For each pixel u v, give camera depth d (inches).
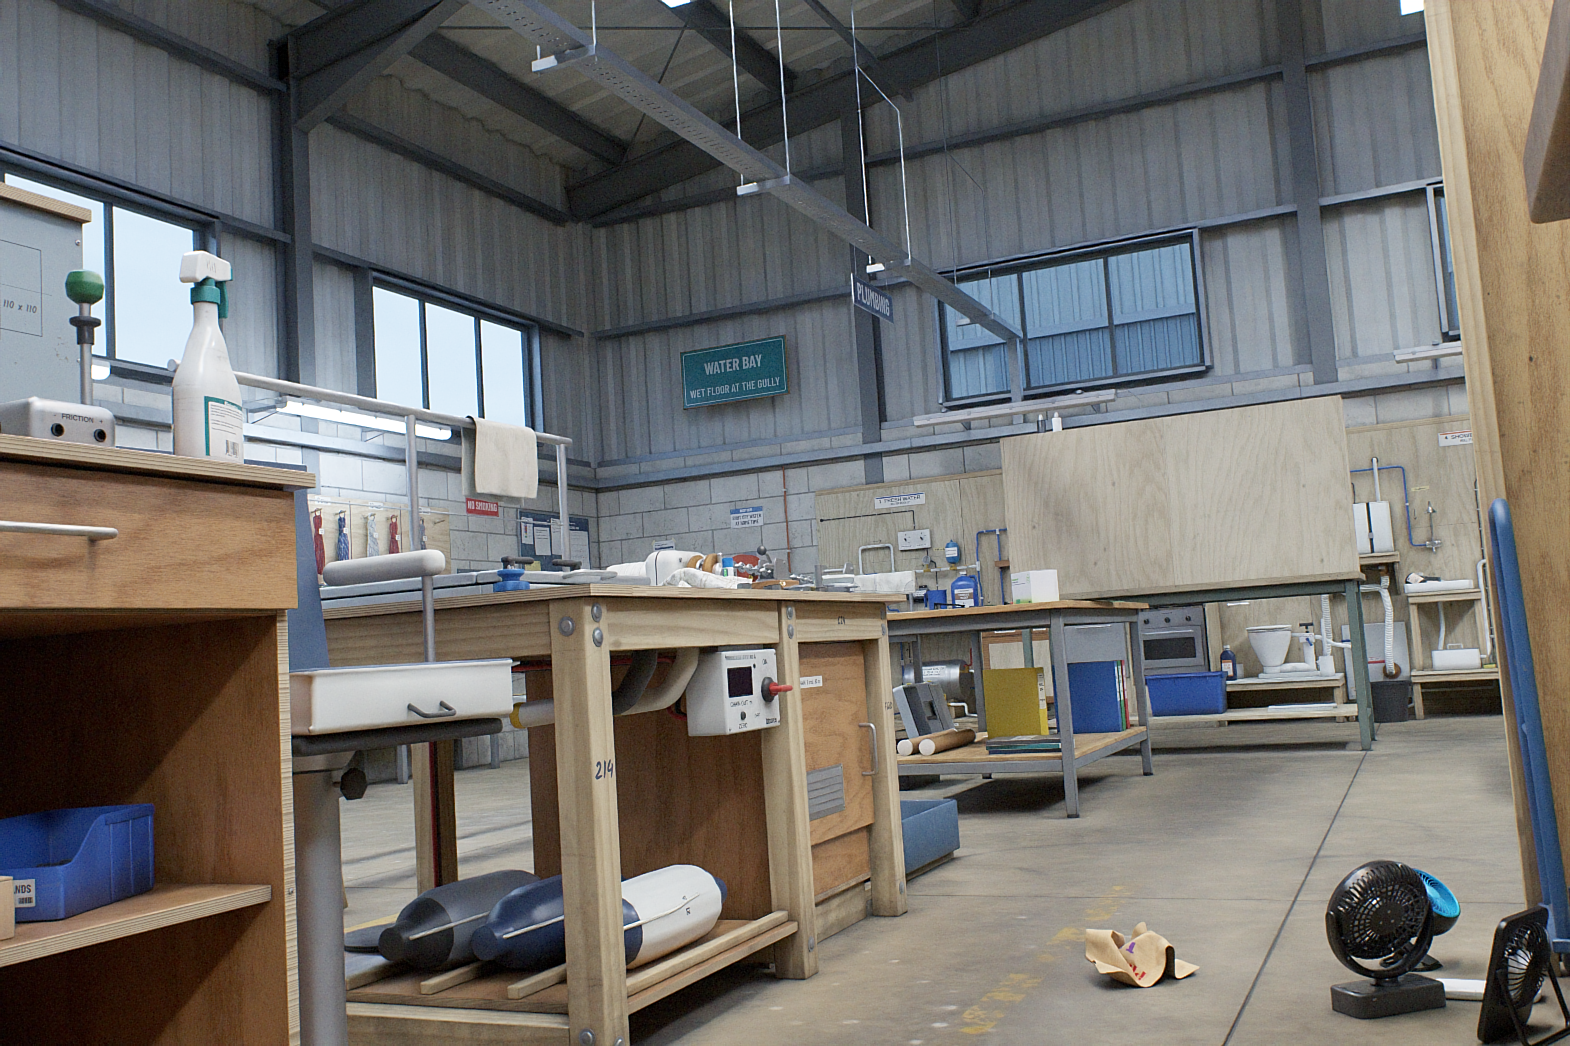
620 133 475.69
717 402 459.60
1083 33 421.90
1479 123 104.64
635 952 96.81
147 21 323.63
